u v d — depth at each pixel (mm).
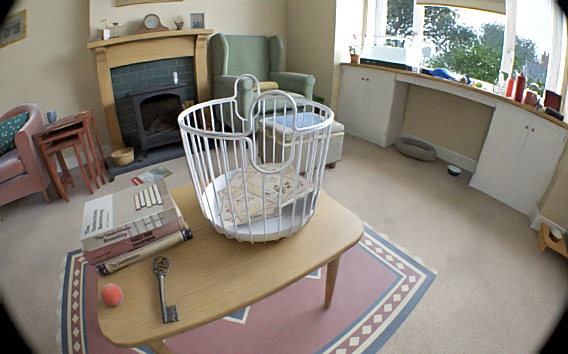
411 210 1164
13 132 788
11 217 747
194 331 554
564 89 676
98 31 1155
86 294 555
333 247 418
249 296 316
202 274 346
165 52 1554
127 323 230
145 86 1618
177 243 398
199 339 531
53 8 818
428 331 525
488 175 1232
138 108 1403
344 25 1927
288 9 2281
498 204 1148
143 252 346
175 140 1710
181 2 1490
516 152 1002
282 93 259
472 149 1563
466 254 814
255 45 2139
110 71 1359
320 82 2278
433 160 1808
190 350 489
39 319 349
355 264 843
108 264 297
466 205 1173
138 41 1365
